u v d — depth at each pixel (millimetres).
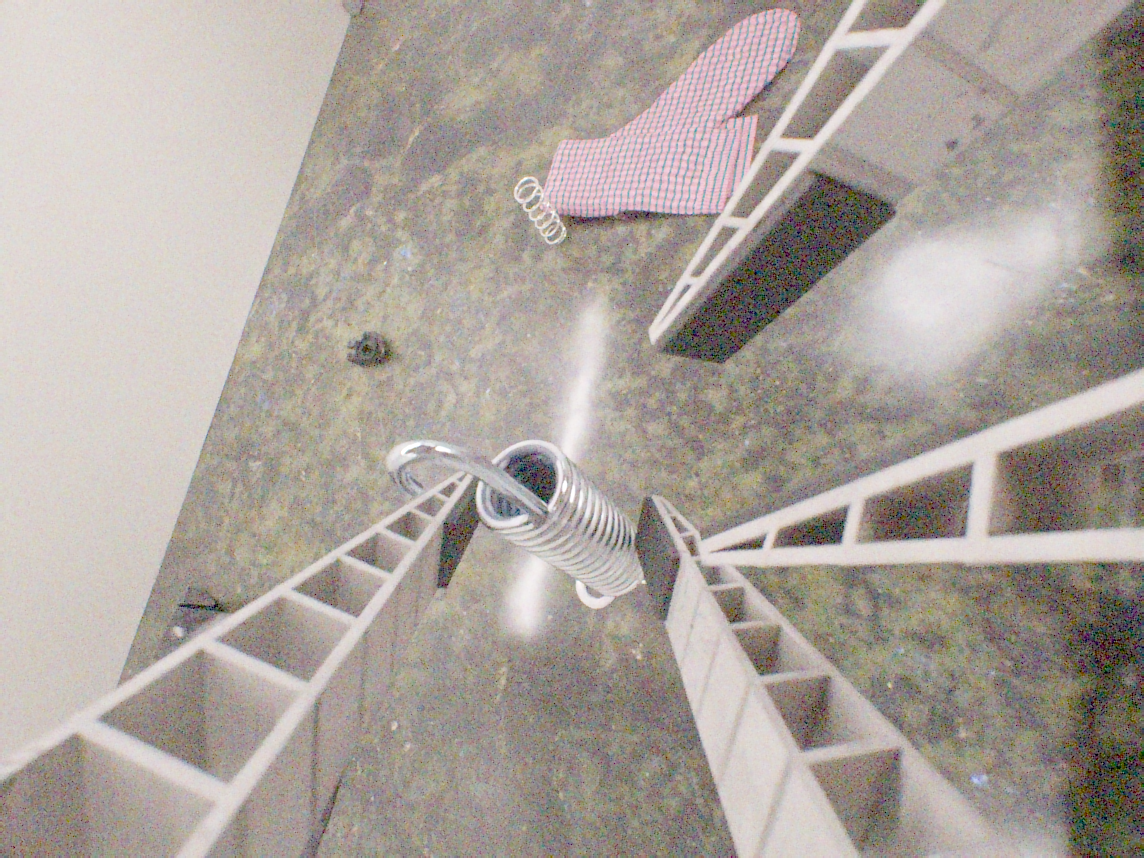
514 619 321
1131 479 215
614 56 409
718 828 246
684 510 292
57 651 438
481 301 405
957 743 217
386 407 421
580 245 375
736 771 52
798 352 287
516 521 86
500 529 88
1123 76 253
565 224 387
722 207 327
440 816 310
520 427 357
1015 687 214
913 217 279
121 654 482
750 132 332
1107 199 243
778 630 65
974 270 259
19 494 402
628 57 402
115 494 460
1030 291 247
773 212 52
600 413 332
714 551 57
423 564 72
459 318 411
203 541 483
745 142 332
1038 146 261
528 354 371
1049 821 200
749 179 56
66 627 441
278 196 564
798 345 288
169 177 466
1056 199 252
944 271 265
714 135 336
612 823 267
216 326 521
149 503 486
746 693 52
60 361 414
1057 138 259
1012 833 204
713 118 339
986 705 216
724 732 56
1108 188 244
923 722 224
